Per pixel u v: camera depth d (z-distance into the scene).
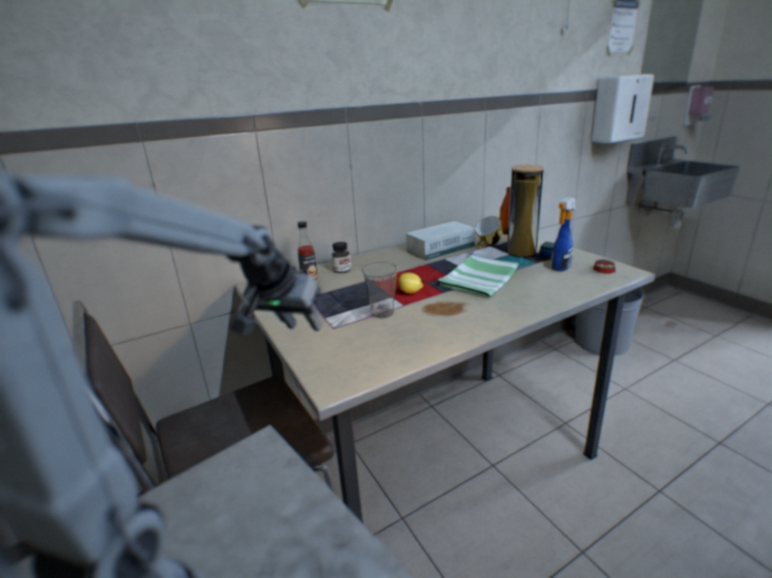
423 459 1.707
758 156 2.386
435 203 1.758
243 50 1.240
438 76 1.585
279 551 0.663
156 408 1.436
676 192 2.156
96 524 0.384
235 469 0.809
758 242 2.481
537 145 1.947
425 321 1.156
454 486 1.588
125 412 0.918
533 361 2.262
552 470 1.634
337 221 1.560
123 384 1.036
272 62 1.289
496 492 1.558
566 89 1.930
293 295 0.686
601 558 1.331
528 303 1.223
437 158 1.695
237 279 1.439
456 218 1.839
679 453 1.682
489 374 2.126
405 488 1.589
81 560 0.394
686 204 2.133
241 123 1.297
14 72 1.015
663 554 1.334
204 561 0.654
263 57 1.272
